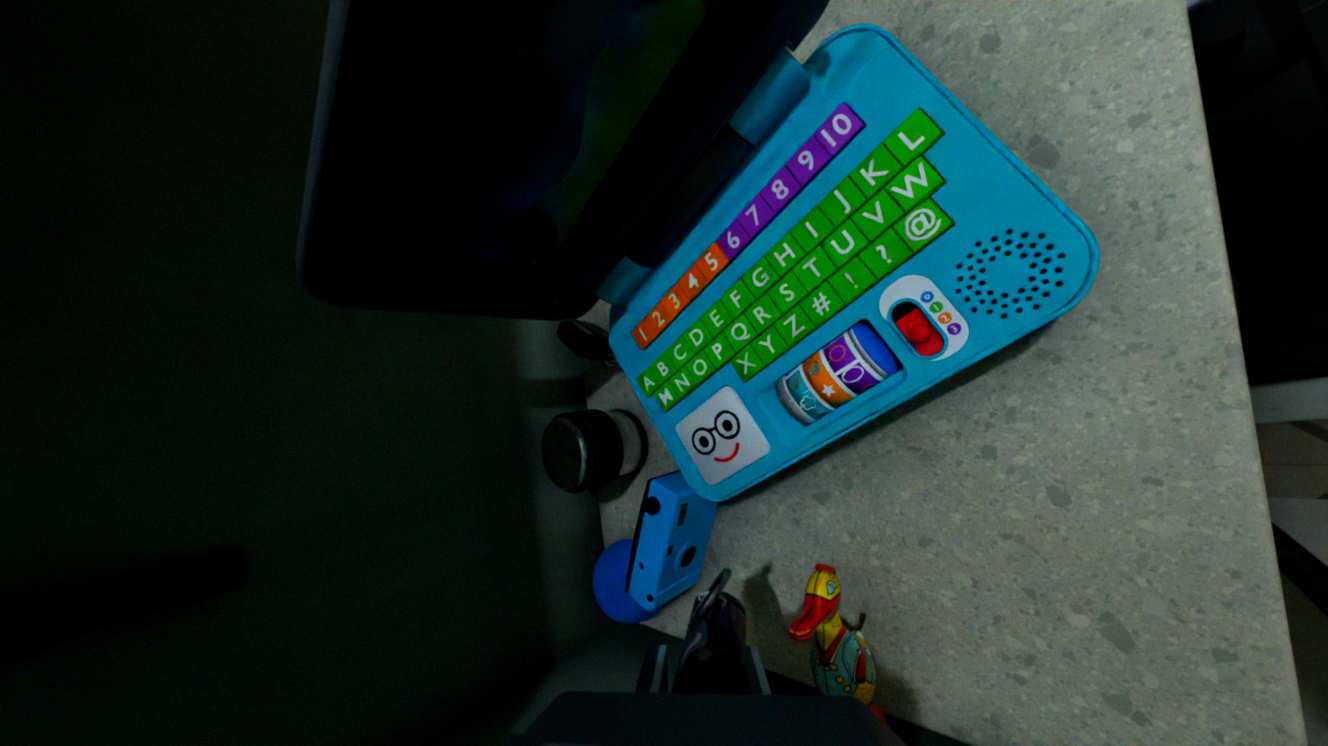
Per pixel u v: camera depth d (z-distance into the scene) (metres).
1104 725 0.222
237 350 0.294
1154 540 0.207
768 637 0.353
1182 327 0.197
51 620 0.225
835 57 0.244
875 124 0.225
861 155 0.232
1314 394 0.498
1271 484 0.642
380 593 0.338
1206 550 0.196
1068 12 0.214
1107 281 0.211
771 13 0.207
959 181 0.207
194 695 0.263
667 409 0.338
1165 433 0.202
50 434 0.237
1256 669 0.189
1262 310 0.510
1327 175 0.487
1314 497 0.618
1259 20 0.498
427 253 0.250
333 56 0.149
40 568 0.230
